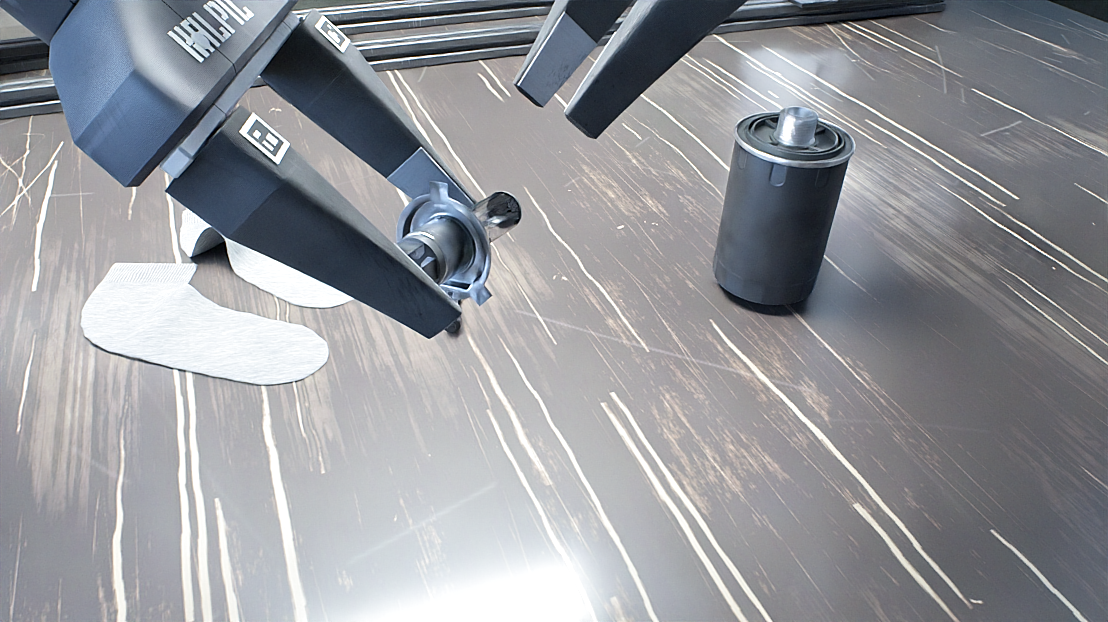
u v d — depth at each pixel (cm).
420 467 46.4
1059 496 45.8
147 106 21.5
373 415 49.5
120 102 21.5
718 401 51.4
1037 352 56.2
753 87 93.2
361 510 43.8
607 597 40.0
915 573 41.5
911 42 108.0
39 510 43.0
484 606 39.4
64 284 59.3
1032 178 77.4
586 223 68.1
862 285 62.1
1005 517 44.5
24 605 38.5
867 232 68.3
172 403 49.8
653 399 51.4
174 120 21.7
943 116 88.5
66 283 59.4
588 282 61.3
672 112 86.8
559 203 70.7
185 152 22.6
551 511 44.1
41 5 23.2
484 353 54.5
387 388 51.5
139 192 70.3
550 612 39.2
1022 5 124.5
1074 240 68.4
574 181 73.9
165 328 54.4
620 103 30.1
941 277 63.3
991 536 43.4
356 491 44.8
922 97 92.6
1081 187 76.2
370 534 42.6
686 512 44.3
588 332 56.6
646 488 45.6
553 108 86.7
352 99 32.0
